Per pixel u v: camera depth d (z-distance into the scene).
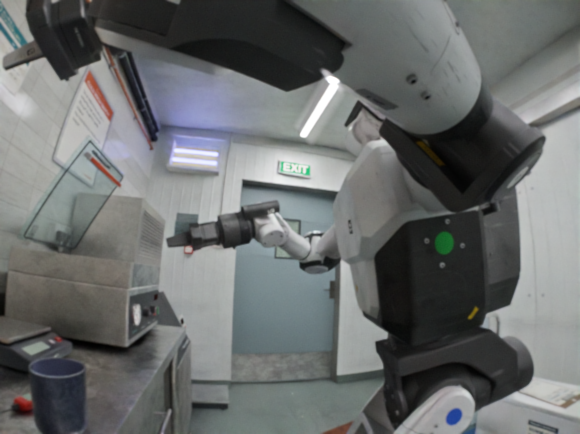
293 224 4.465
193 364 2.197
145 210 1.245
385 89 0.133
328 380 2.607
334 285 2.882
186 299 2.306
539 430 0.667
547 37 1.080
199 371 2.197
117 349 0.648
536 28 1.053
